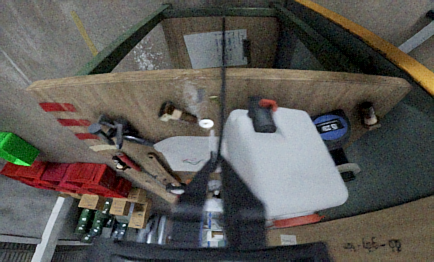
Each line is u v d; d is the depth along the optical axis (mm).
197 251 87
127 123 289
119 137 299
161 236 8316
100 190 2979
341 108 263
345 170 276
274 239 873
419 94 206
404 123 235
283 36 802
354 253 298
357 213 331
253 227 101
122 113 282
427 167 194
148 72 233
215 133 333
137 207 4648
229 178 135
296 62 672
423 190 196
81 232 4918
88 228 5356
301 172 177
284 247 96
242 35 754
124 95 246
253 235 97
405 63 234
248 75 221
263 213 103
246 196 119
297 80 219
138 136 347
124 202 3720
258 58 864
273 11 656
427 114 195
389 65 256
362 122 272
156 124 310
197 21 702
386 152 272
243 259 86
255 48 815
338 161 299
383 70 271
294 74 223
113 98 251
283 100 253
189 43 791
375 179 293
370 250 257
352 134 331
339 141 236
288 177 169
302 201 156
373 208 289
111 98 251
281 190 157
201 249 90
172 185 621
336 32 397
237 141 220
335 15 437
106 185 2587
